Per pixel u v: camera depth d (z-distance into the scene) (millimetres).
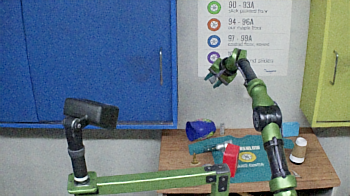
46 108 1630
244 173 1507
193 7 1603
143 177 741
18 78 1550
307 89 1676
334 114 1601
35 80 1572
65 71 1553
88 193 721
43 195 2071
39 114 1644
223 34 1649
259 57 1691
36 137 1899
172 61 1499
